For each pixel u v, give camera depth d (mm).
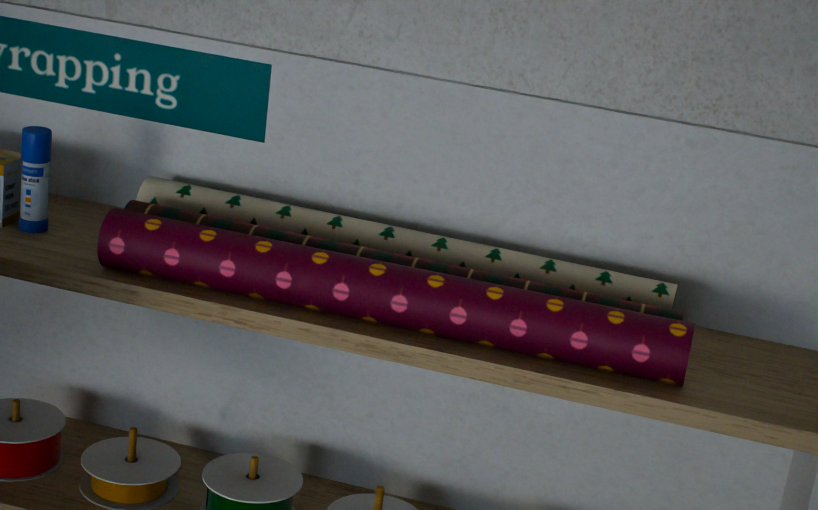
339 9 1254
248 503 1252
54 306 1406
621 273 1210
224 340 1370
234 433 1399
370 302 1128
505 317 1107
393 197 1282
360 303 1130
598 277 1201
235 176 1315
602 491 1318
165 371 1397
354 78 1258
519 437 1323
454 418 1334
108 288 1172
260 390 1377
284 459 1393
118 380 1414
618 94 1215
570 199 1242
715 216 1214
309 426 1375
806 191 1189
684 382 1120
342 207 1298
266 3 1270
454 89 1238
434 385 1329
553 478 1327
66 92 1332
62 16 1310
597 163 1226
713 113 1200
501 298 1113
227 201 1272
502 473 1339
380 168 1277
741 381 1137
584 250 1252
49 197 1356
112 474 1283
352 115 1268
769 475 1273
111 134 1334
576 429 1306
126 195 1349
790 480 1236
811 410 1099
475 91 1234
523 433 1321
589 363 1107
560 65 1220
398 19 1244
